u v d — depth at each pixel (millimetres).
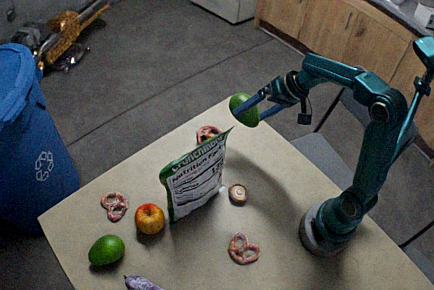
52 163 1176
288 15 2206
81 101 1950
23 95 835
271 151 857
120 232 683
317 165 1171
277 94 604
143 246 667
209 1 2644
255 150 856
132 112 1903
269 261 660
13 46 991
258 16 2482
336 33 1936
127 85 2060
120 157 1688
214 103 1986
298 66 2310
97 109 1908
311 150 1218
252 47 2427
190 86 2076
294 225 719
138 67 2189
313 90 2140
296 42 2394
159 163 812
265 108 1986
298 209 747
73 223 683
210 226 710
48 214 689
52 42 1913
